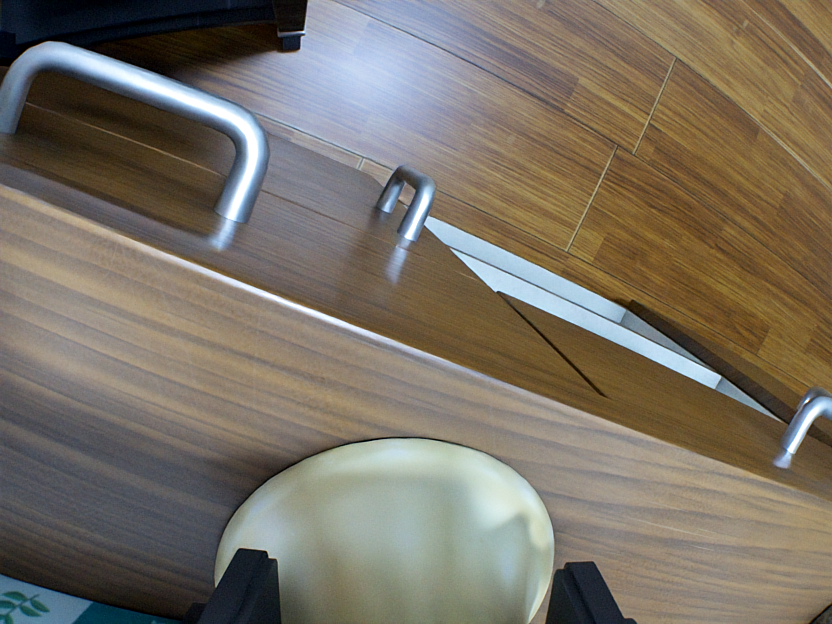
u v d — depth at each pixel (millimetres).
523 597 123
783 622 192
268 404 122
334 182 503
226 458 125
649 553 157
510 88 886
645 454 144
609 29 875
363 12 813
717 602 174
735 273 1062
